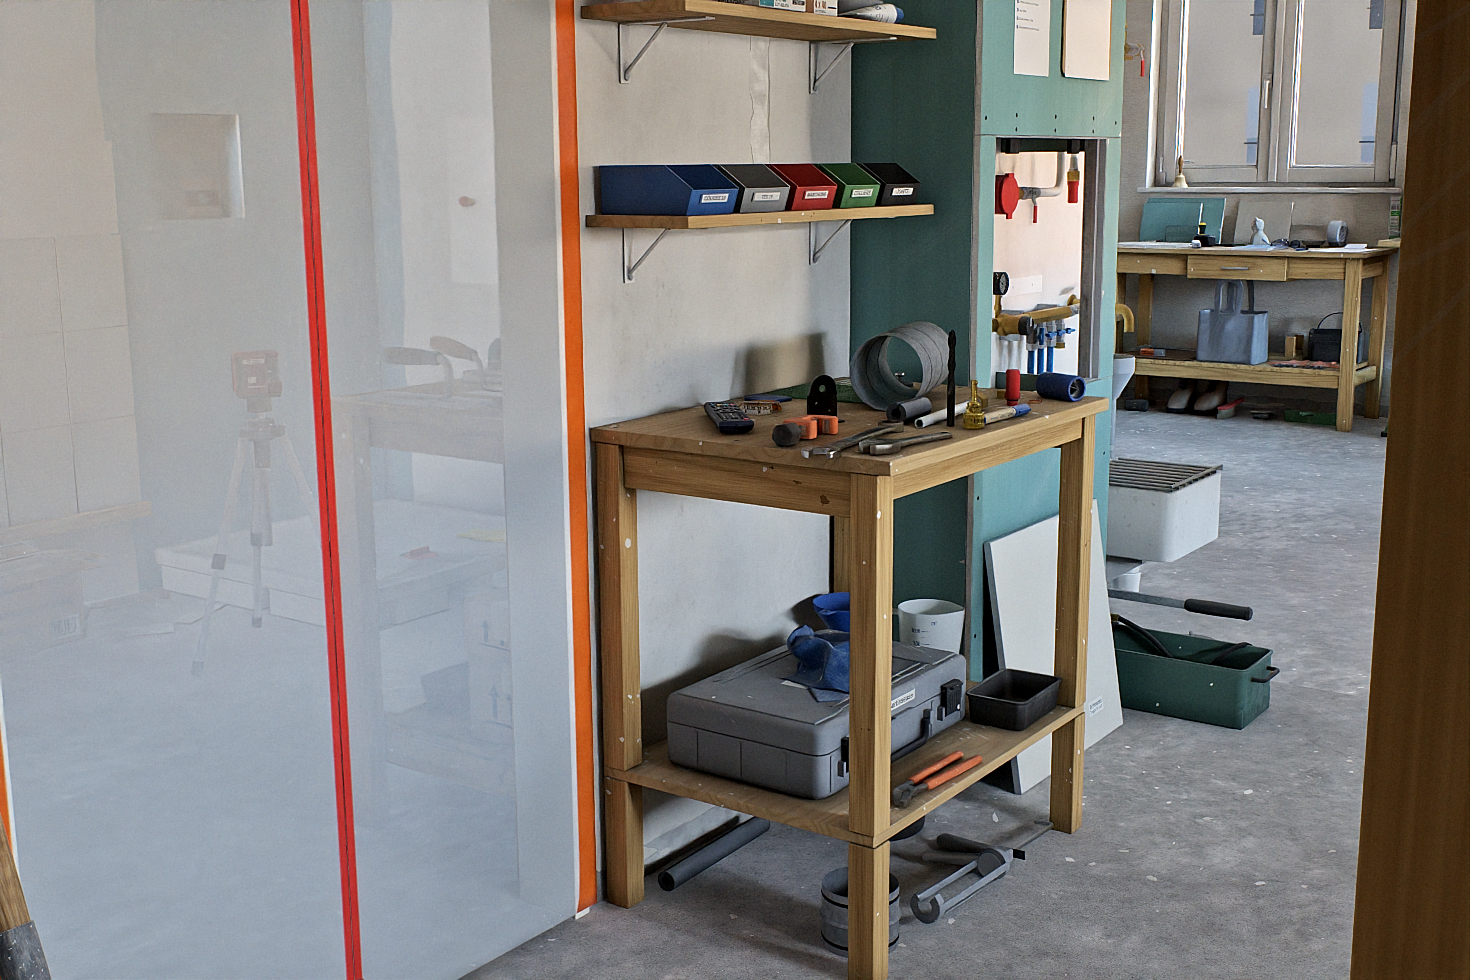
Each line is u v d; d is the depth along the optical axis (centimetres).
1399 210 757.3
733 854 292.1
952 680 282.0
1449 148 22.9
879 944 243.9
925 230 305.5
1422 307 23.4
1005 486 319.3
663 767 267.9
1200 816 307.3
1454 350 23.3
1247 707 354.4
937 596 316.7
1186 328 828.6
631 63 255.0
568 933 262.5
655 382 271.2
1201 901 272.0
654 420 265.1
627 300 263.1
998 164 362.0
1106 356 352.6
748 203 256.6
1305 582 476.6
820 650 271.7
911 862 288.1
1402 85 751.0
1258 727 355.2
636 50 258.4
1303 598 459.2
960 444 243.2
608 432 256.3
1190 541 387.0
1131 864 286.6
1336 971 248.2
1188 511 383.7
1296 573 487.0
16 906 156.1
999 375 370.9
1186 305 826.7
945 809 311.6
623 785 266.8
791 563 310.7
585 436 258.2
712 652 292.7
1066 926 263.5
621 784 267.1
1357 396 784.9
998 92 299.8
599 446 258.2
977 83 294.7
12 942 155.0
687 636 286.0
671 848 288.9
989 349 307.6
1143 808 311.3
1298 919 265.3
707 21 254.1
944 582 315.3
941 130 300.3
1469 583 23.6
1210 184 820.1
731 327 287.0
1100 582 352.1
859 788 239.3
